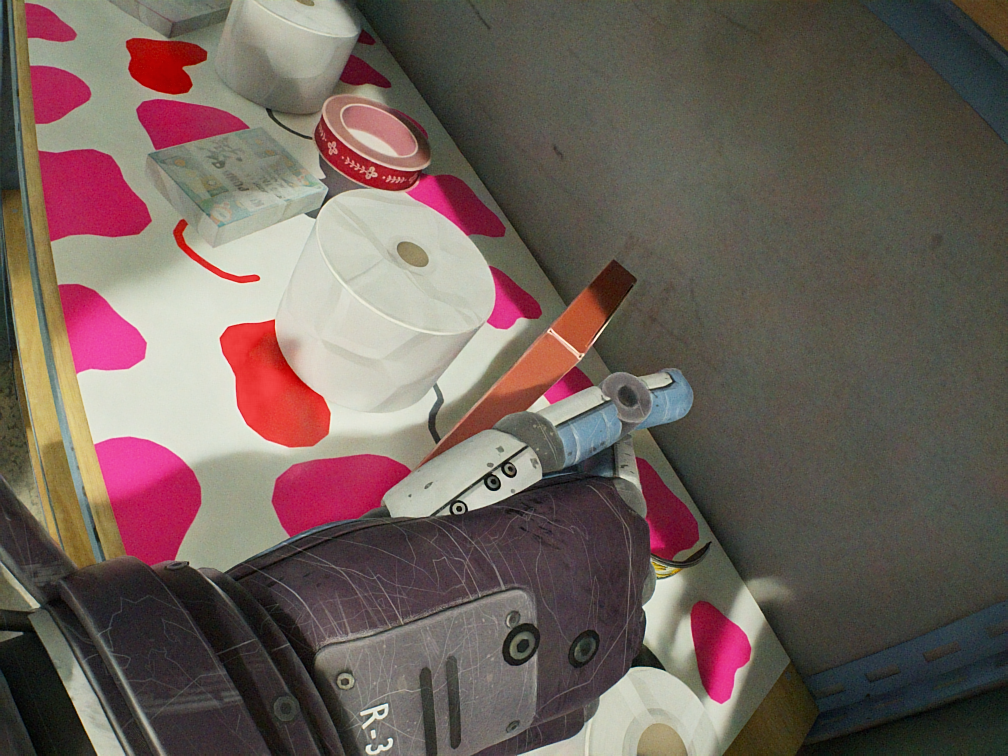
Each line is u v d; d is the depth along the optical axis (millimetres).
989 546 332
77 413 256
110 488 245
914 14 305
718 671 384
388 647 87
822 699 421
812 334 405
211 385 304
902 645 373
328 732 75
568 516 113
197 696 62
